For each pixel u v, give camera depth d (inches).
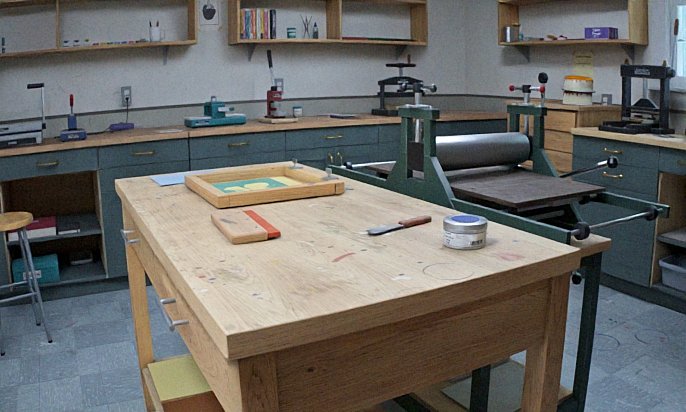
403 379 38.08
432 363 39.14
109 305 128.77
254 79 172.47
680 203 122.75
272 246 46.46
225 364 34.30
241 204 60.99
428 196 68.79
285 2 173.41
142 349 83.47
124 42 143.50
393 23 193.17
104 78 150.43
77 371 96.60
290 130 152.86
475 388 62.87
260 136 149.00
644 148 118.71
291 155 154.06
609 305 123.35
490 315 41.24
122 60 152.17
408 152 71.72
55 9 140.32
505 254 43.12
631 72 133.46
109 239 133.31
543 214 72.00
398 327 37.19
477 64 204.33
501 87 194.62
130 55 153.08
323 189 65.51
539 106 76.24
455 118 178.07
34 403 84.38
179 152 139.12
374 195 66.01
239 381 31.79
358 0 180.27
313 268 40.93
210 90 166.31
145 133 138.83
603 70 154.89
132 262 81.06
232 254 44.38
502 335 42.24
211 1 162.06
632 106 133.83
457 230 44.42
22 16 135.96
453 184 68.95
